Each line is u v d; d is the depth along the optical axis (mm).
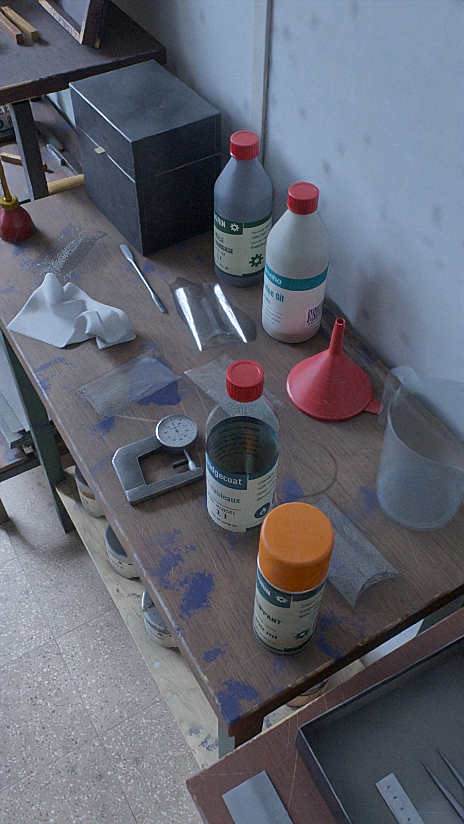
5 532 1906
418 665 711
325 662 751
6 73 1160
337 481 895
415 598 797
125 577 1586
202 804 667
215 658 753
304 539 626
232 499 772
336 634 771
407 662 752
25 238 1192
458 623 780
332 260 1071
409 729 708
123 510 866
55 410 964
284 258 935
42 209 1248
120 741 1579
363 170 925
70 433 939
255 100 1072
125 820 1483
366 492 885
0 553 1867
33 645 1714
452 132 769
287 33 953
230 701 726
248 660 752
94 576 1828
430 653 708
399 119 831
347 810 663
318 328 1056
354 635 770
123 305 1095
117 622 1751
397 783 676
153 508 868
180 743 1578
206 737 1377
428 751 695
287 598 658
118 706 1626
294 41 946
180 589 802
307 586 642
